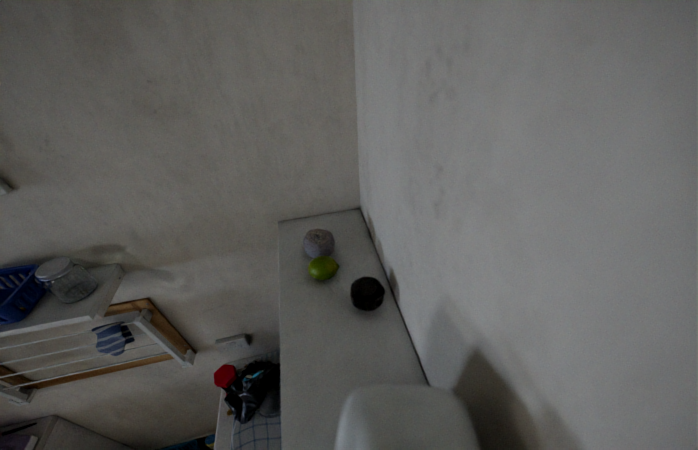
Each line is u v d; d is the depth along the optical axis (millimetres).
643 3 114
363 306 576
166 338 1049
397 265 560
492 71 205
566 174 161
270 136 677
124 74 540
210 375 1310
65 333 933
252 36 548
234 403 1052
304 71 606
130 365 1104
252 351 1261
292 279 672
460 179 274
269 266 951
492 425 295
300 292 643
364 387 279
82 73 525
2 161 585
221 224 803
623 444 155
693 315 115
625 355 146
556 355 192
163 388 1288
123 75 541
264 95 618
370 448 226
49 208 667
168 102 586
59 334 930
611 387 156
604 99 134
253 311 1084
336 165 767
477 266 271
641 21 116
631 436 150
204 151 665
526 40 172
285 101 636
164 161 658
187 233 796
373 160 605
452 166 284
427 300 425
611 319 150
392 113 434
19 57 492
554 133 164
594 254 153
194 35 527
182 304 972
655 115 116
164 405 1390
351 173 794
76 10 472
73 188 650
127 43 513
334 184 804
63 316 674
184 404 1430
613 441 161
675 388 126
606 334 154
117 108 572
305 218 847
